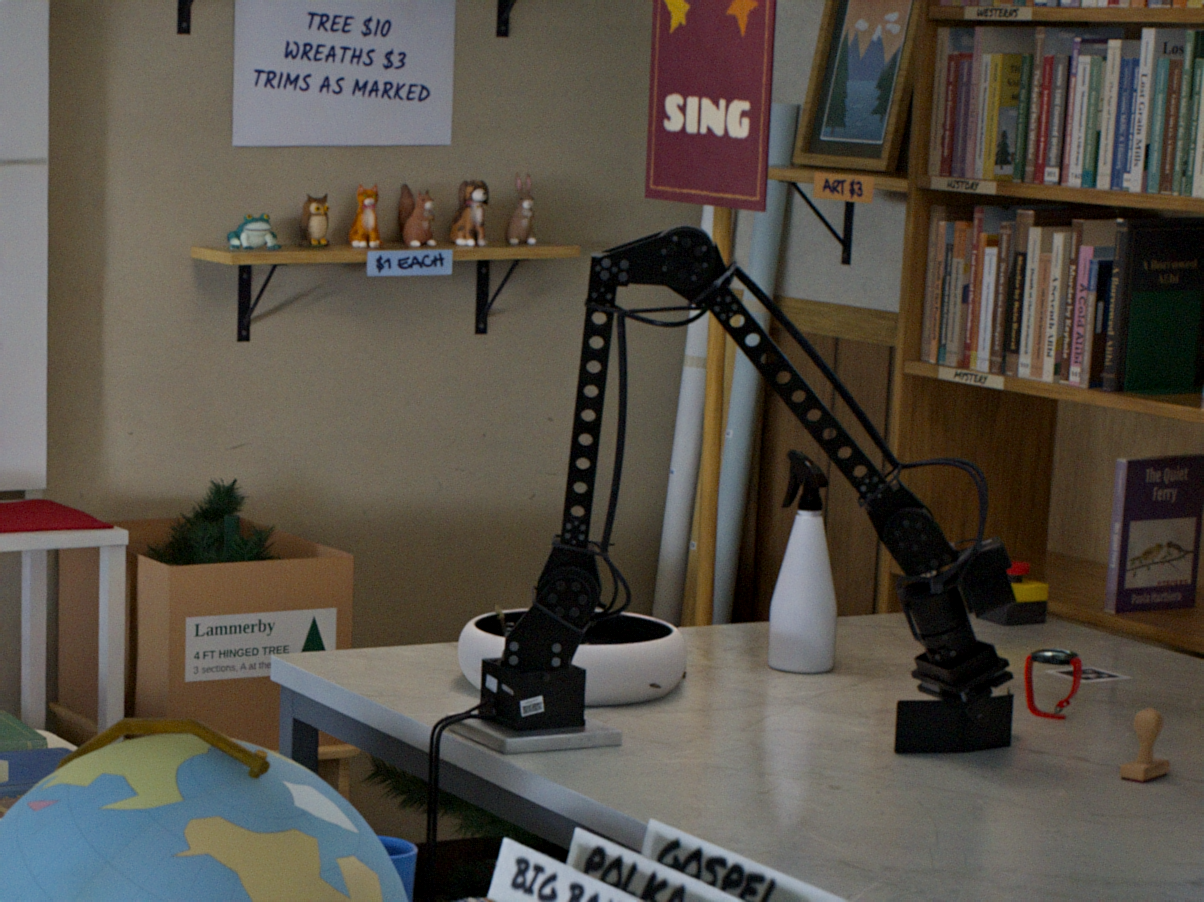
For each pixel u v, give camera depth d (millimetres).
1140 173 4504
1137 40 4545
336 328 5691
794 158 5590
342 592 5216
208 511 5509
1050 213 4744
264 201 5586
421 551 5852
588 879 1852
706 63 4610
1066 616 4694
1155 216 4890
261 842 1985
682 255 3640
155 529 5554
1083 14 4566
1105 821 3463
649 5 5806
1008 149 4798
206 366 5607
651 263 3647
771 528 5856
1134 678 4206
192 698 5149
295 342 5665
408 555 5843
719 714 3958
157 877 1966
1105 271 4609
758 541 5896
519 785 3676
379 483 5789
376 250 5516
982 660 3707
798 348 5740
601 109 5811
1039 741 3837
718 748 3777
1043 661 3941
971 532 5106
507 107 5735
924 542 3679
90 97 5420
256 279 5610
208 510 5522
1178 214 4846
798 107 5691
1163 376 4624
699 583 4781
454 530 5871
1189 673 4243
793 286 5743
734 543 5814
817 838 3374
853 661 4291
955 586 3703
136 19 5424
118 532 5146
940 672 3722
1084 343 4639
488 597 5928
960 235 4869
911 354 4990
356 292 5692
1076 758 3752
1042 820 3463
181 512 5645
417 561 5853
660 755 3737
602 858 1925
